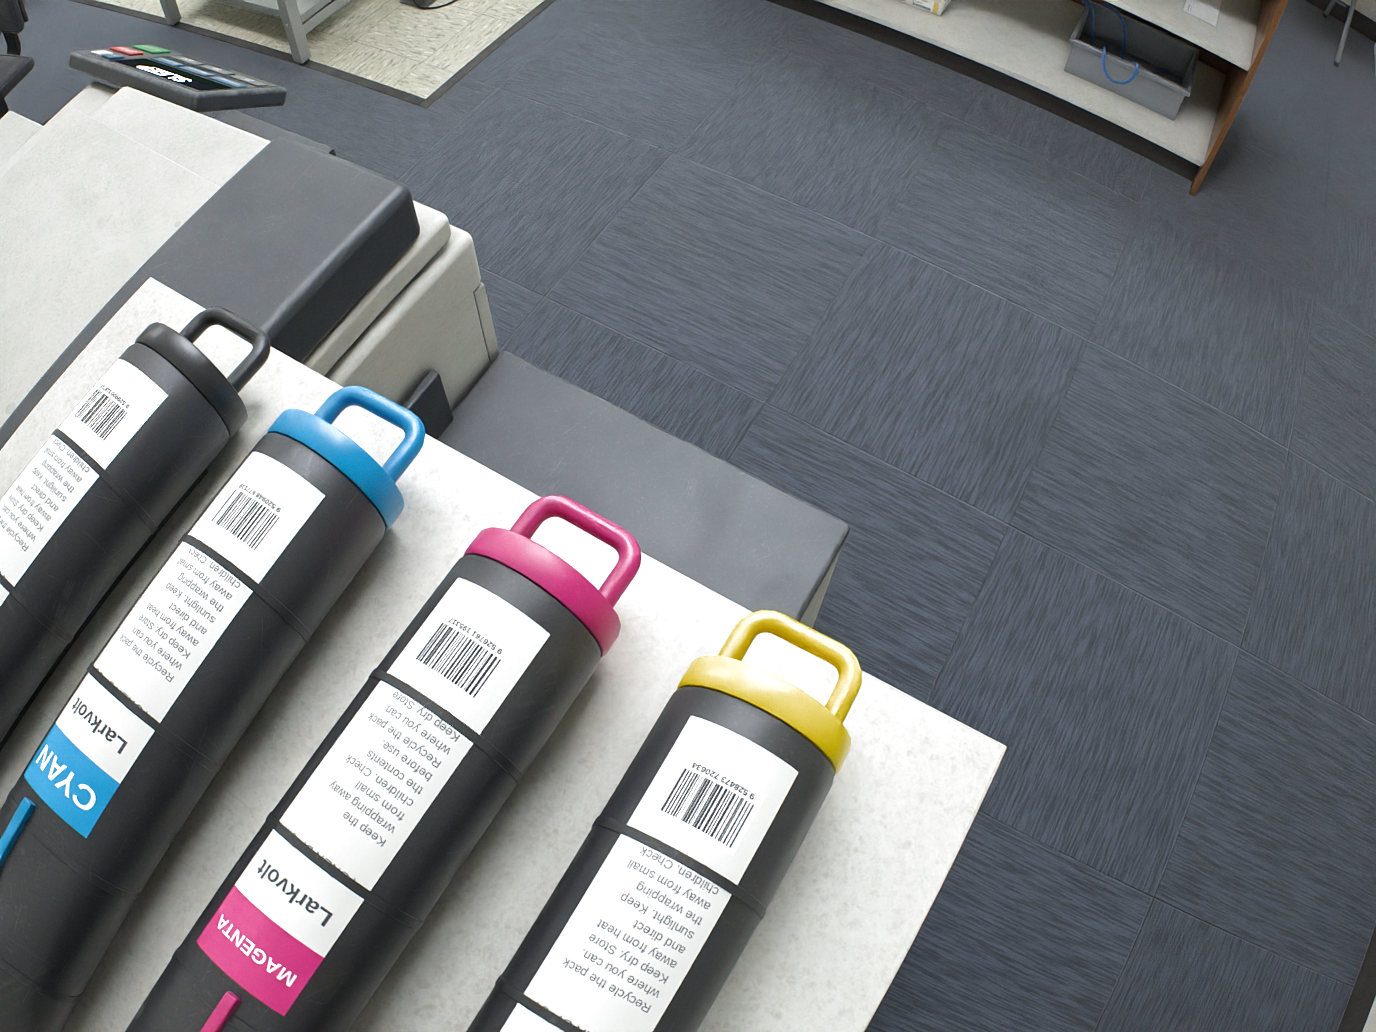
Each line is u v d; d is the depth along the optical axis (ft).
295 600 1.443
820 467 7.115
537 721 1.374
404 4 9.826
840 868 1.461
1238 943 5.478
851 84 9.212
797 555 3.755
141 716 1.274
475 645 1.337
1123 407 7.461
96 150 3.328
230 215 3.057
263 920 1.140
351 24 9.661
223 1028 1.066
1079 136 9.029
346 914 1.174
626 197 8.348
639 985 1.135
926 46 9.348
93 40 9.863
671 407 7.323
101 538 1.488
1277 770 6.056
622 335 7.629
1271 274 8.291
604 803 1.502
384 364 3.445
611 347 7.571
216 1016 1.059
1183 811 5.938
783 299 7.843
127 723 1.263
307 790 1.247
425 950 1.379
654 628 1.643
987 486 7.079
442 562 1.688
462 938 1.392
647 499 3.851
